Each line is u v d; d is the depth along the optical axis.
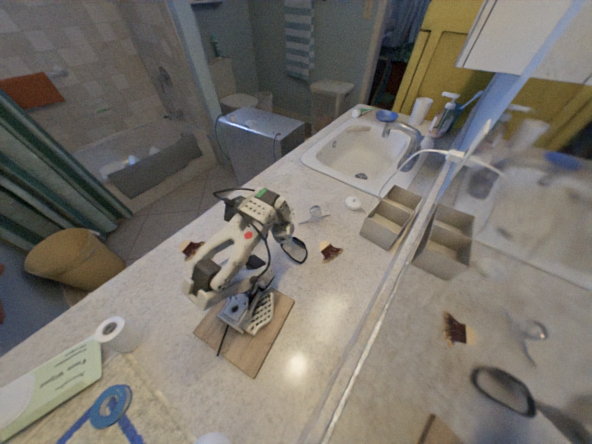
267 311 0.414
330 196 0.682
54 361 0.372
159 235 1.647
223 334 0.403
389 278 0.389
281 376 0.373
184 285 0.262
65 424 0.334
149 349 0.404
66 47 1.533
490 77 0.952
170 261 0.533
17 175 1.047
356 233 0.580
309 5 1.941
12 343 0.753
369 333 0.329
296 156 0.842
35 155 1.105
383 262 0.519
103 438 0.323
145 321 0.438
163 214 1.797
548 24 0.316
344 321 0.431
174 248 0.559
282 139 1.003
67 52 1.547
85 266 1.176
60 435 0.326
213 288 0.247
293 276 0.499
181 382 0.370
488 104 0.588
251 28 2.566
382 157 1.032
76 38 1.550
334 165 1.011
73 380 0.351
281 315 0.424
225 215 0.371
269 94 2.979
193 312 0.449
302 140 1.180
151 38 1.577
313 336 0.414
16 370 0.386
